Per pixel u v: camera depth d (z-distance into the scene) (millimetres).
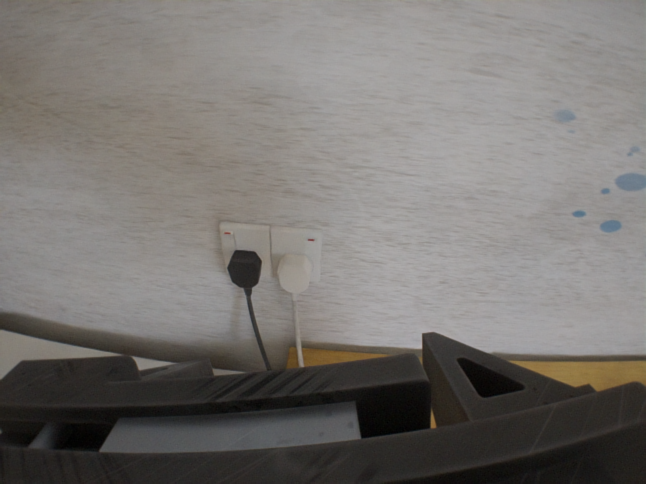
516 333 495
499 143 317
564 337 497
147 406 54
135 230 418
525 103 291
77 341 608
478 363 92
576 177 331
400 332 507
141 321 541
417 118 310
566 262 403
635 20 233
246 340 548
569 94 280
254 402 54
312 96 304
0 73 294
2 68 291
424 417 56
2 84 302
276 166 351
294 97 306
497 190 349
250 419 53
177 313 518
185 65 291
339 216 385
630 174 321
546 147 314
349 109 309
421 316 482
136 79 300
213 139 336
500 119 303
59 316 561
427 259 415
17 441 58
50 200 397
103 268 468
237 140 335
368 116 312
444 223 380
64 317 561
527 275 420
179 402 55
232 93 306
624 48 248
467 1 245
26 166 366
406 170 344
